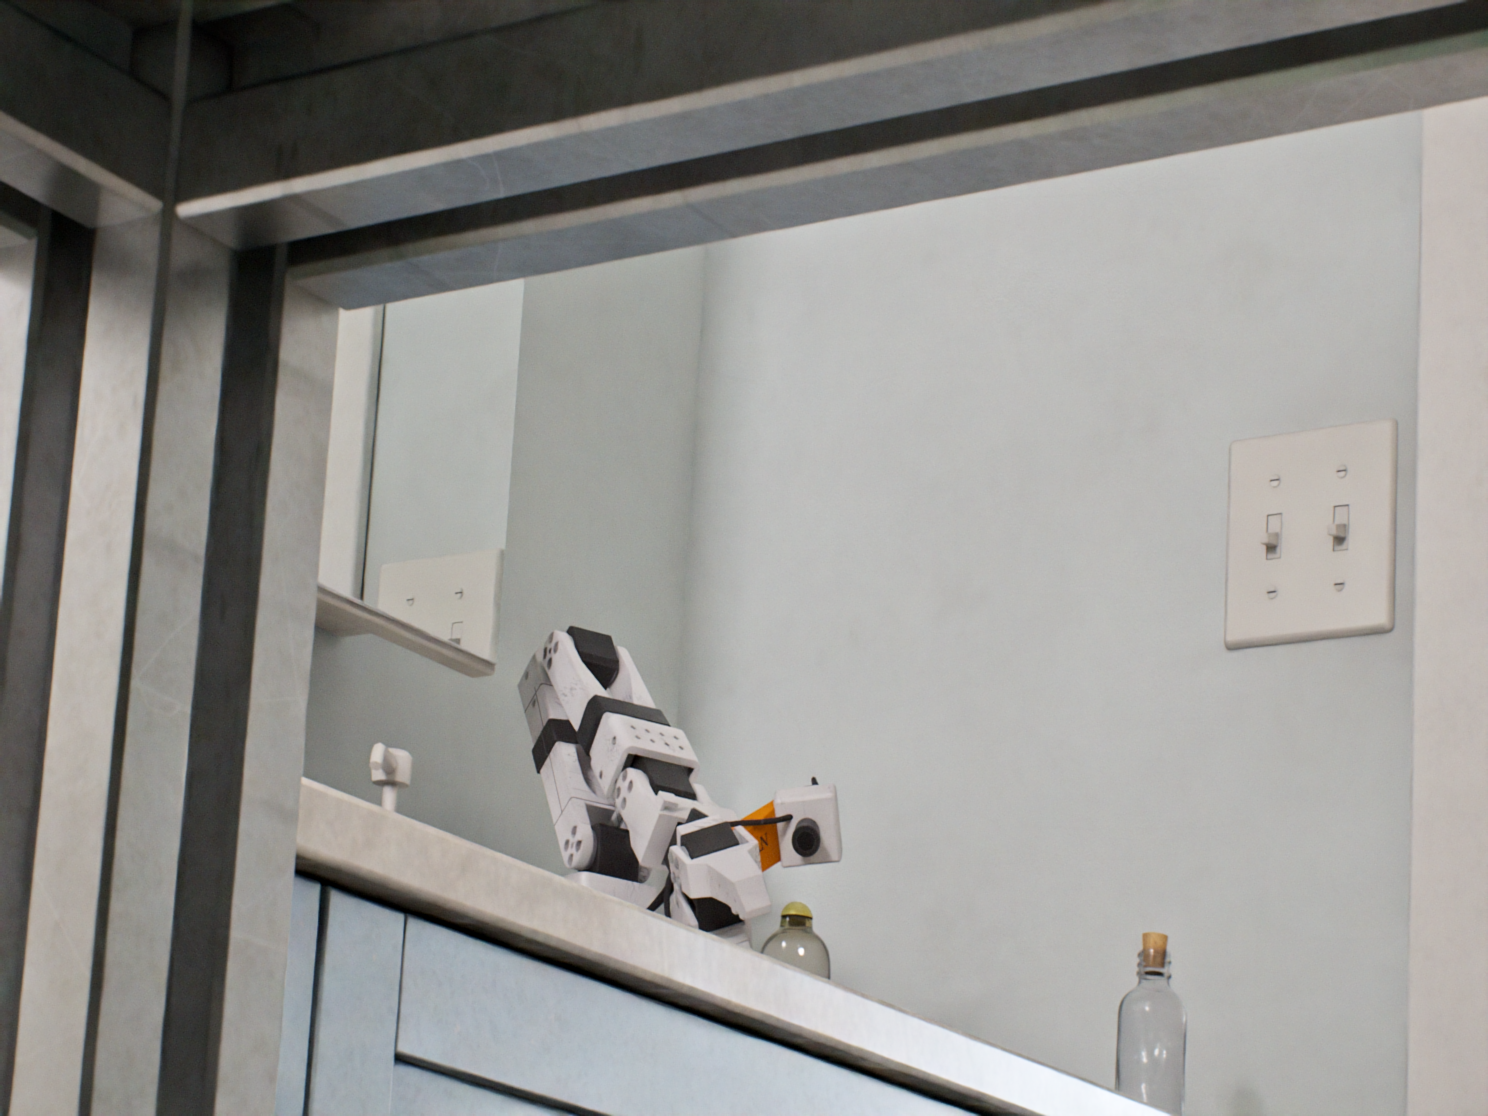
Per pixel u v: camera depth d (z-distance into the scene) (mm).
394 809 2120
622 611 2477
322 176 606
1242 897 2243
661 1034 1592
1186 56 535
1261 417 2306
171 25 633
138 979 604
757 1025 1643
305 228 624
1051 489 2384
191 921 627
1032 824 2340
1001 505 2404
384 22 620
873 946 2390
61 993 599
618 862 2171
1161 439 2344
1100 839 2309
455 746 2316
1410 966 2154
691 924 2059
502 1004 1501
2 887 620
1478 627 2174
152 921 608
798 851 2106
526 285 2415
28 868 625
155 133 623
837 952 2405
